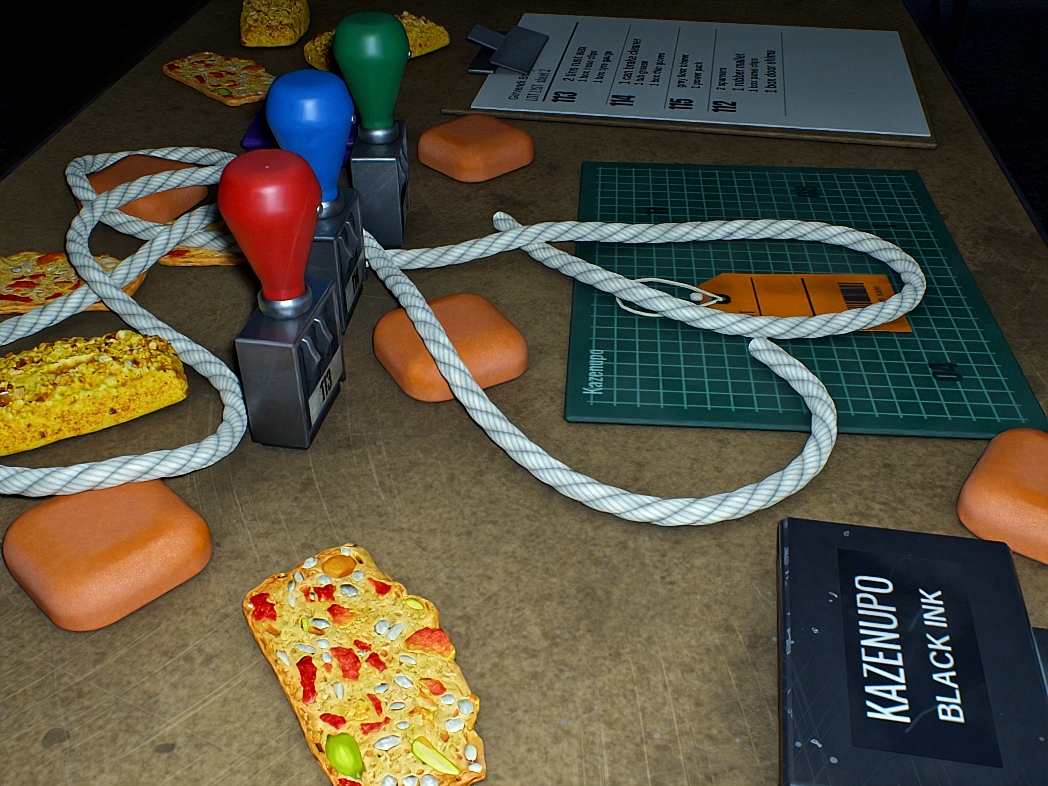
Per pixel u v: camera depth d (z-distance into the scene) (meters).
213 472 0.434
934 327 0.511
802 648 0.334
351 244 0.517
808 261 0.563
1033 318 0.525
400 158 0.576
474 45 0.855
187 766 0.324
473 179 0.647
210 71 0.796
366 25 0.525
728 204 0.617
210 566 0.391
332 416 0.464
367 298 0.543
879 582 0.356
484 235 0.596
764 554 0.395
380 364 0.495
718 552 0.396
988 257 0.574
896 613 0.345
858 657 0.330
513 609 0.374
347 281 0.518
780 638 0.342
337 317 0.458
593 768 0.323
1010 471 0.401
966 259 0.572
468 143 0.648
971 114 0.737
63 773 0.322
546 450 0.444
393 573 0.388
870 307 0.503
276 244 0.399
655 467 0.435
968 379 0.477
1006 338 0.511
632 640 0.363
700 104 0.738
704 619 0.370
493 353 0.473
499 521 0.410
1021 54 3.109
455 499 0.420
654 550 0.397
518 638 0.363
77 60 3.102
